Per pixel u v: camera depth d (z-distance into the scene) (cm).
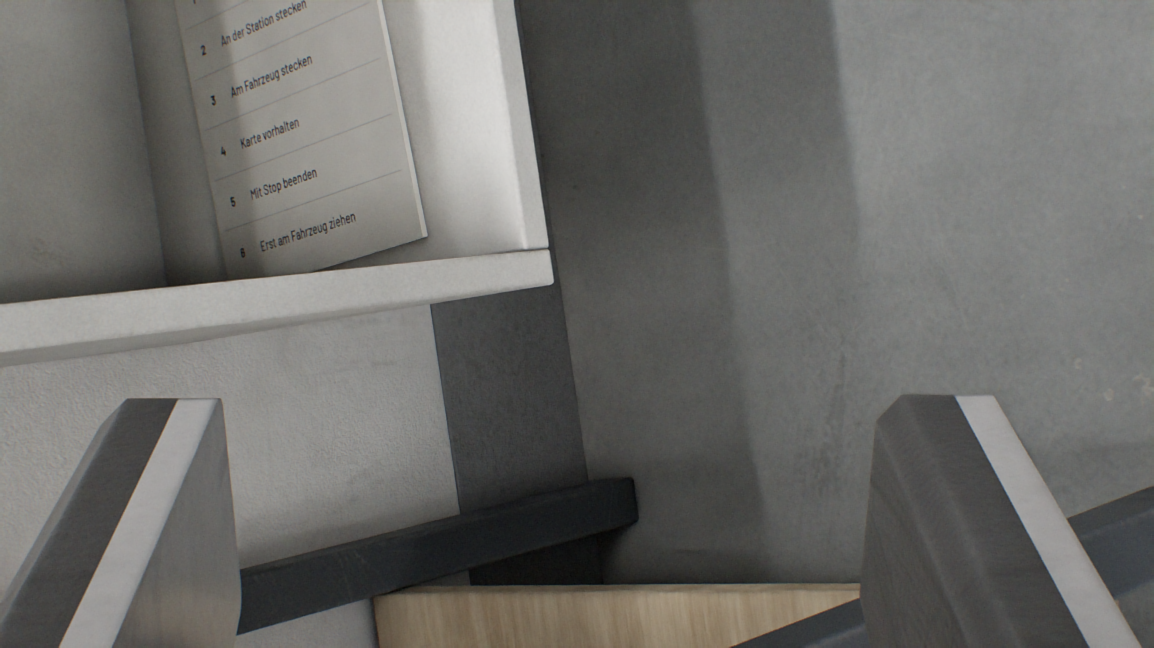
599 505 115.8
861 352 105.8
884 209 103.7
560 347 120.5
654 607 89.5
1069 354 97.0
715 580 114.9
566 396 120.4
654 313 116.0
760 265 110.0
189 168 94.9
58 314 62.0
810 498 109.3
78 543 11.7
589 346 120.0
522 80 80.2
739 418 112.2
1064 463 97.8
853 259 105.5
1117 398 95.4
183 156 95.1
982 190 99.5
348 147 85.8
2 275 90.2
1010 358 99.4
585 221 119.1
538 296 119.4
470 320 114.6
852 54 104.1
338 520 105.2
